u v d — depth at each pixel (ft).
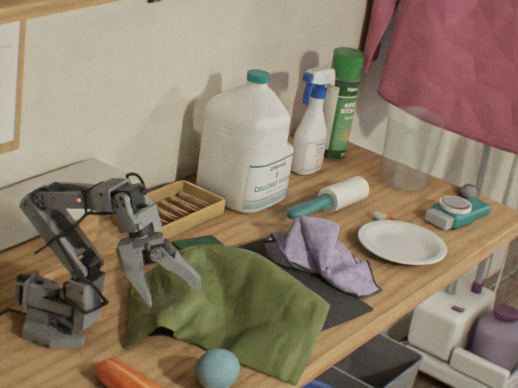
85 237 5.376
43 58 5.920
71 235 5.383
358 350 10.101
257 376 5.455
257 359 5.504
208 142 6.970
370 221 7.161
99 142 6.548
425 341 10.659
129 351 5.493
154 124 6.910
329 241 6.457
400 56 8.323
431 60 8.174
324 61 8.295
